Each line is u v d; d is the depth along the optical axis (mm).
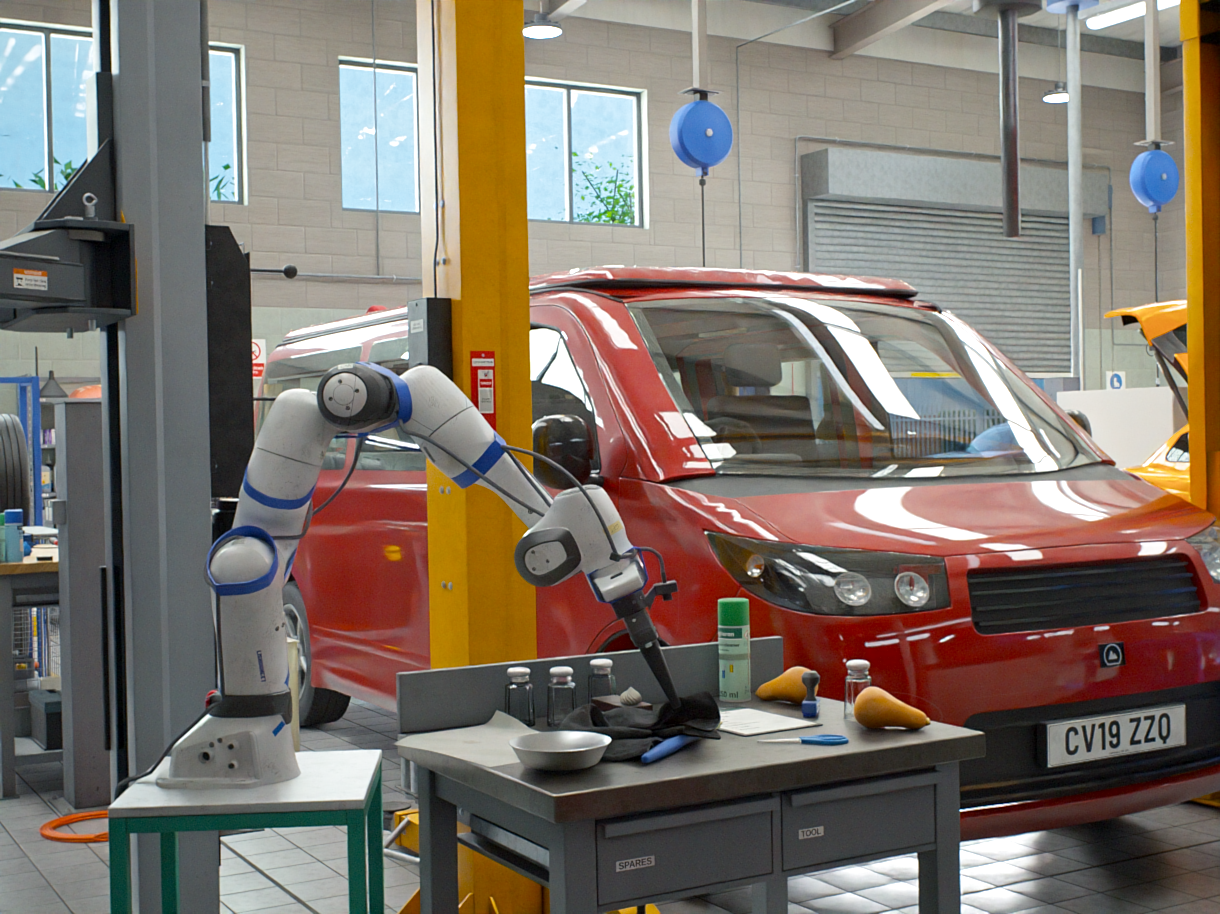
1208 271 5729
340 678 6683
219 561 2395
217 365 3678
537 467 4625
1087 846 4959
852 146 15752
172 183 3615
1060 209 16580
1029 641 4096
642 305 5096
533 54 13963
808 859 2369
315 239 12961
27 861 5027
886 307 5578
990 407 32068
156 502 3588
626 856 2210
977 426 32397
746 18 15106
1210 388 5735
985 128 16640
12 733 5946
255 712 2457
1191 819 5276
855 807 2414
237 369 3701
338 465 6627
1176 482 7813
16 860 5042
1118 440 9424
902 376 15975
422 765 2512
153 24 3592
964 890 4506
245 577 2385
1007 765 4072
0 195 11739
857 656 3919
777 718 2646
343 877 4773
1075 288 12337
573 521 2419
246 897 4576
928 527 4229
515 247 4042
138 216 3567
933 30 16278
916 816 2475
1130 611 4298
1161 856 4825
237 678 2461
